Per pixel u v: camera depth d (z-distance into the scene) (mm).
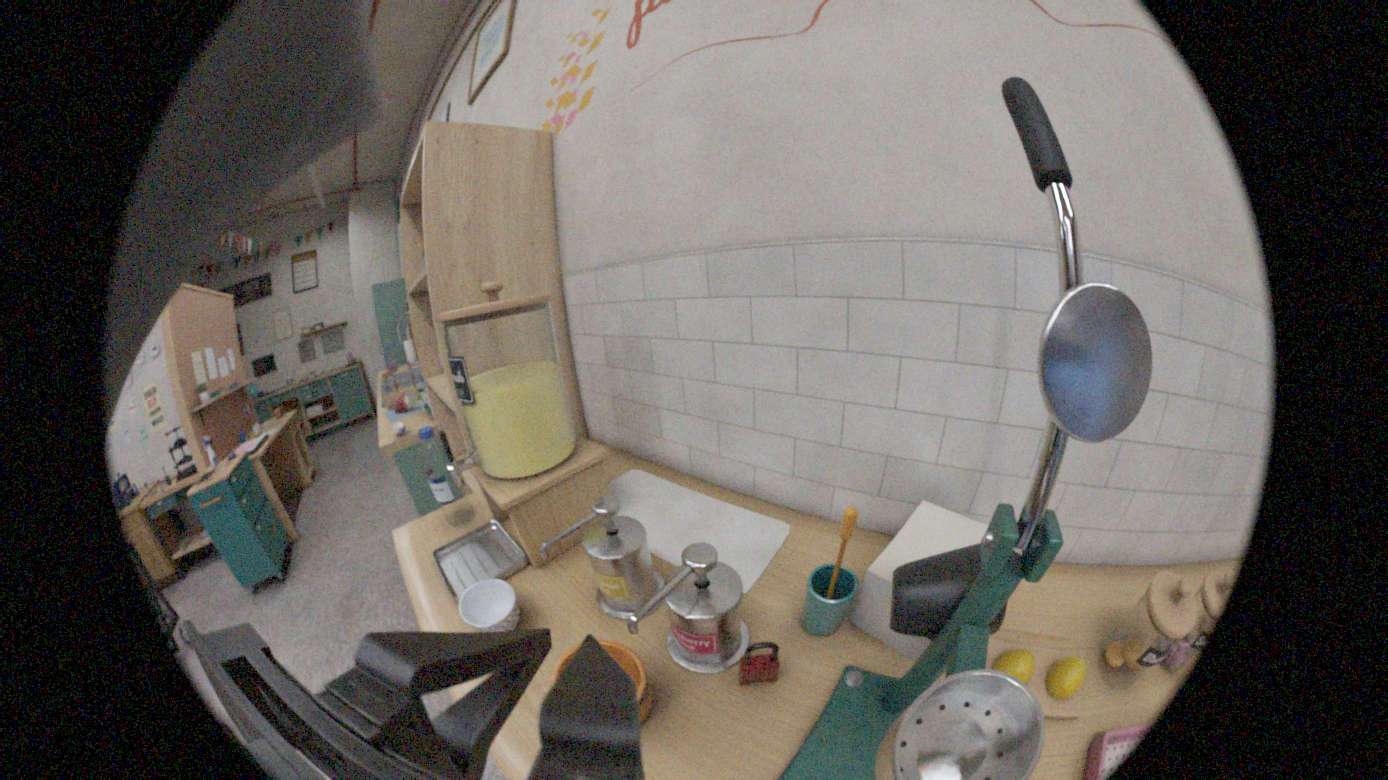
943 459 365
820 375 458
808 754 151
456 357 386
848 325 413
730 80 397
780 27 312
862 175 345
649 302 628
